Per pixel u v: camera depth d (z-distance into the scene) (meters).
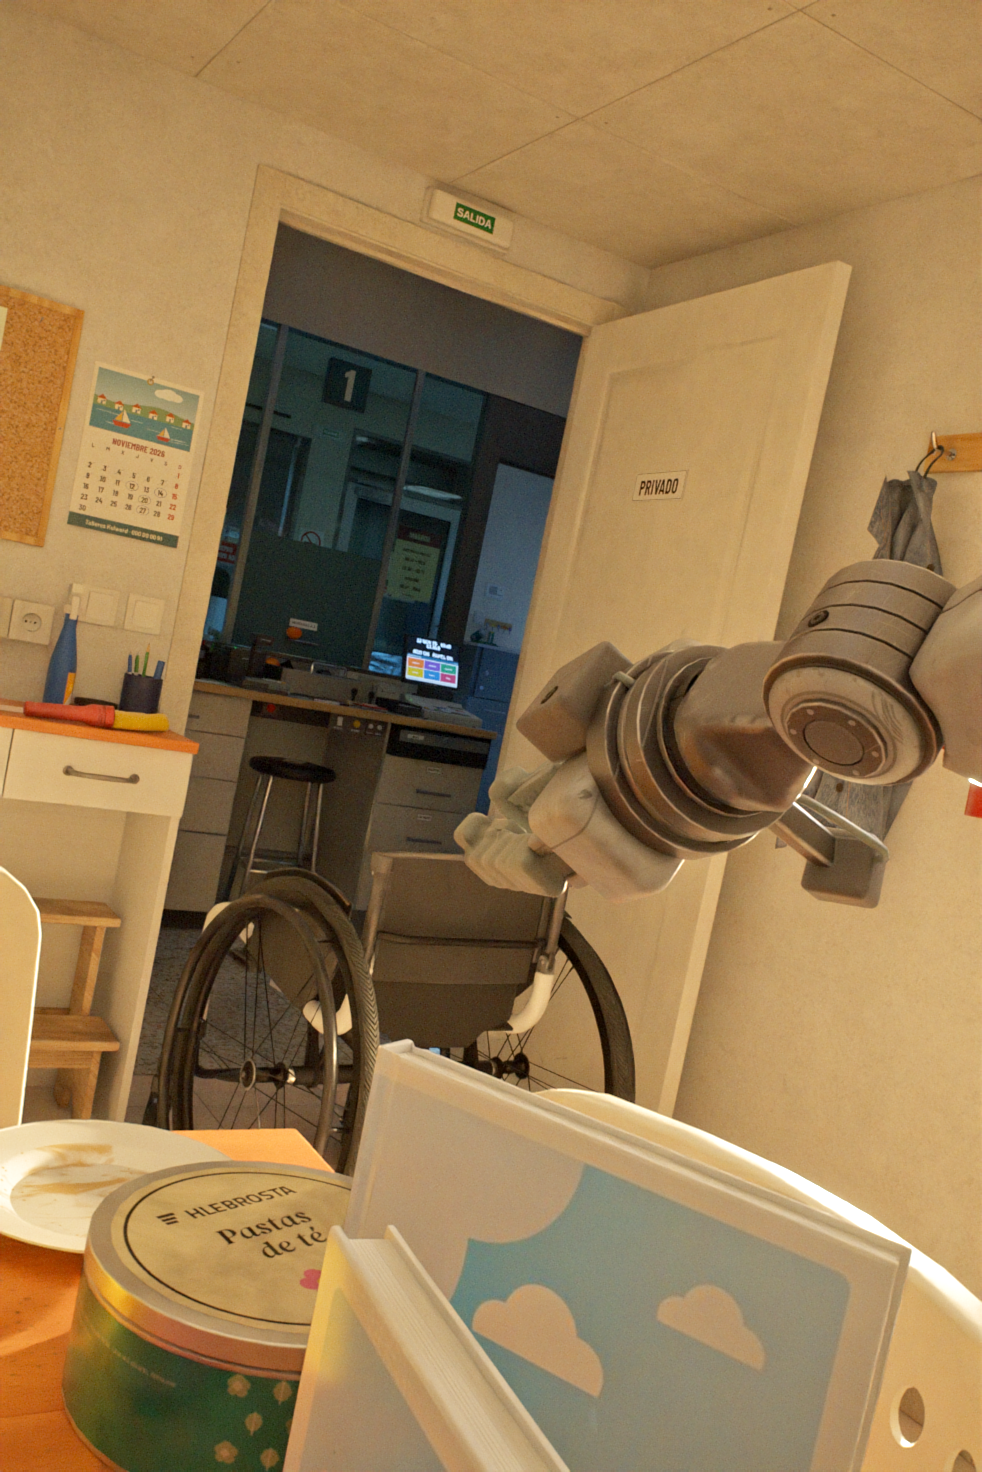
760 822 0.405
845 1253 0.417
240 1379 0.543
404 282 5.169
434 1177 0.505
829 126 2.367
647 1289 0.454
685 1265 0.446
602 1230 0.464
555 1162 0.476
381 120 2.731
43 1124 0.867
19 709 2.520
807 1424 0.421
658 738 0.393
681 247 3.130
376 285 5.113
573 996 2.919
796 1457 0.422
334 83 2.596
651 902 2.717
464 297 5.310
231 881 4.944
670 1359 0.448
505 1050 3.138
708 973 2.788
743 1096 2.648
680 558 2.801
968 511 2.362
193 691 4.442
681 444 2.858
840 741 0.331
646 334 3.044
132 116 2.657
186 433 2.808
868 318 2.647
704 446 2.783
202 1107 2.963
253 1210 0.663
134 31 2.538
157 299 2.738
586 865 0.426
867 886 0.443
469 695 8.867
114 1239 0.604
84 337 2.677
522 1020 2.400
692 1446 0.442
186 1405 0.547
